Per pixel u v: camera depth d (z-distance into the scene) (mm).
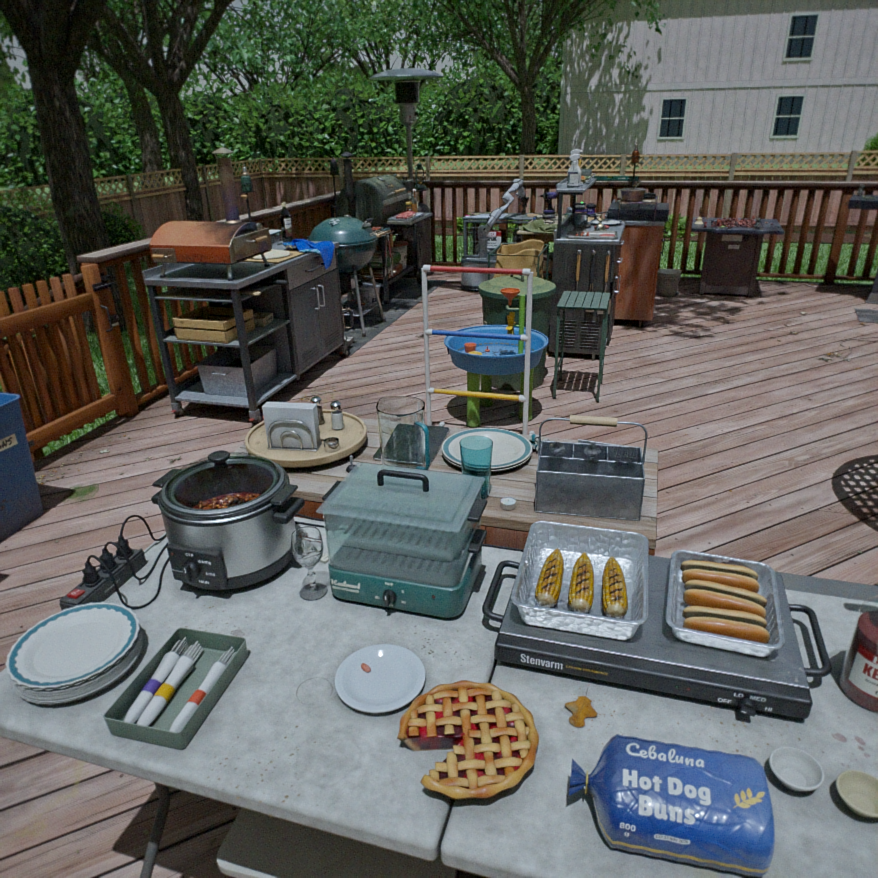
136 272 4241
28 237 9134
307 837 1447
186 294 3960
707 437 3830
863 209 6130
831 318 5929
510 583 1497
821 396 4330
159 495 1478
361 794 1037
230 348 4517
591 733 1128
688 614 1258
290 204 6027
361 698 1198
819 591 1888
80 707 1205
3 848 1734
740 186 6936
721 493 3266
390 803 1022
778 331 5616
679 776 938
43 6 6662
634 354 5171
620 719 1153
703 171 13430
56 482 3537
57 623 1337
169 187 13126
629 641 1238
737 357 5051
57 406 3787
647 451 1930
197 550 1424
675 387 4533
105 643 1295
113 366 4068
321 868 1386
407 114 7222
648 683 1182
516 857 941
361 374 4916
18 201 9760
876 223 6755
